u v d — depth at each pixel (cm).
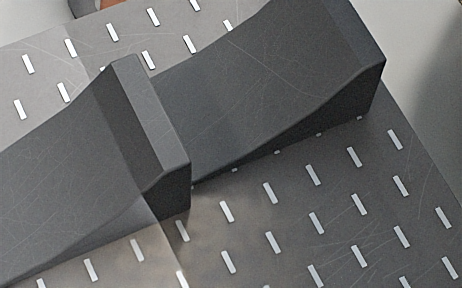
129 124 83.9
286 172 92.6
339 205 91.3
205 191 91.4
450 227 90.8
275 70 91.7
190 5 100.7
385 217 91.0
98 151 86.0
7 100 94.9
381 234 90.2
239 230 89.8
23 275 85.9
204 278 87.6
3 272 85.9
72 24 99.1
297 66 90.7
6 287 86.5
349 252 89.3
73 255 87.2
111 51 97.8
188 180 84.5
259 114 91.3
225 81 93.4
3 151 90.1
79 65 97.0
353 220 90.7
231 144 91.6
